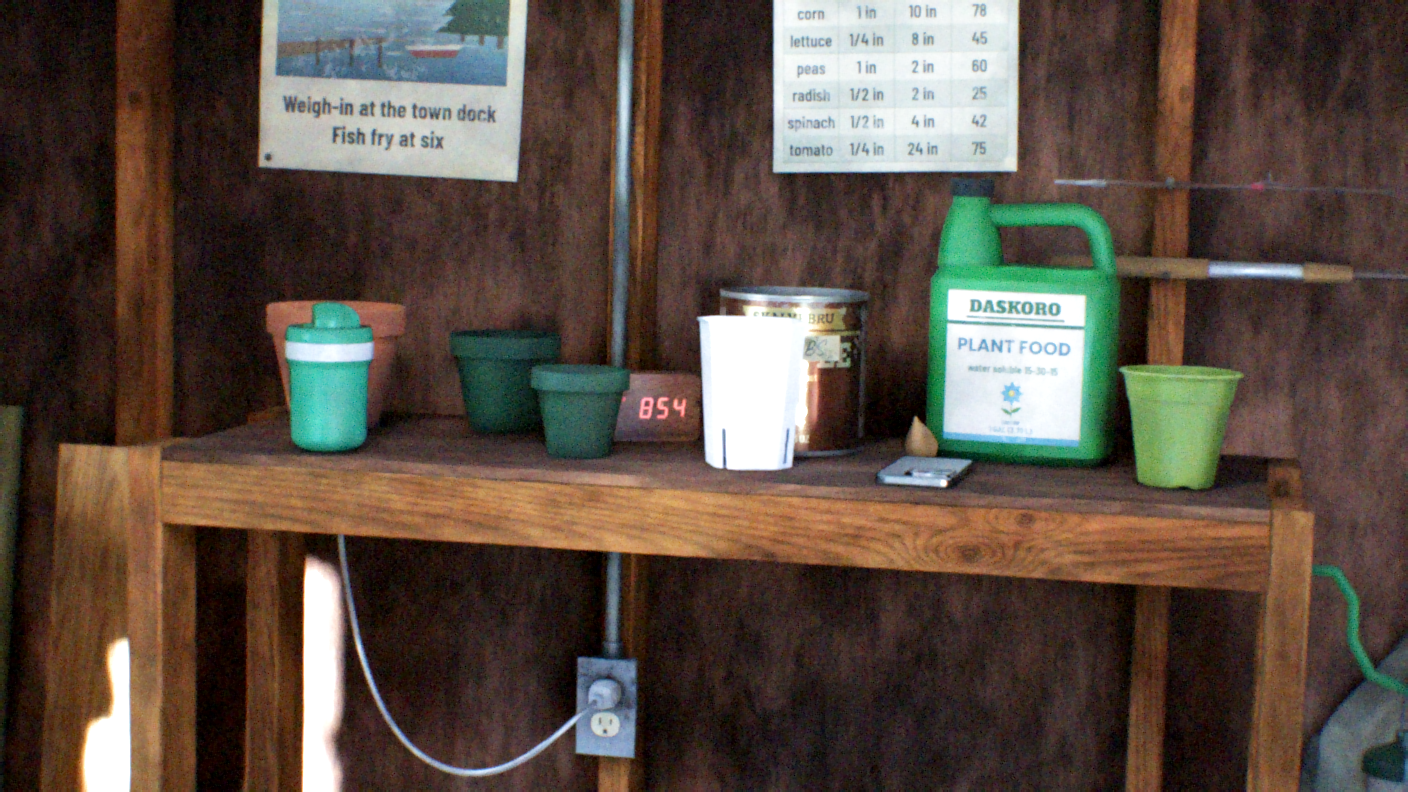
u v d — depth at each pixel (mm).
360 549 2954
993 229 2488
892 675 2830
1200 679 2755
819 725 2854
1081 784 2796
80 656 2869
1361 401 2687
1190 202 2705
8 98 2994
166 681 2454
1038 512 2238
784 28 2780
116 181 2882
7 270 3017
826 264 2799
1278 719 2210
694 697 2883
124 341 2897
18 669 3068
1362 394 2686
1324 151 2669
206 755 3025
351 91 2897
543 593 2910
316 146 2913
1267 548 2197
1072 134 2725
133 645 2444
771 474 2343
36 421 3029
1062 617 2781
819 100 2778
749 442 2365
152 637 2439
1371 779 2679
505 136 2858
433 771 2963
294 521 2394
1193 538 2210
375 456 2397
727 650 2869
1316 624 2721
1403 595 2698
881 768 2844
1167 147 2618
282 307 2649
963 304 2465
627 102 2715
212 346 2969
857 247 2789
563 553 2900
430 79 2876
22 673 3068
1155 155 2623
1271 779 2217
